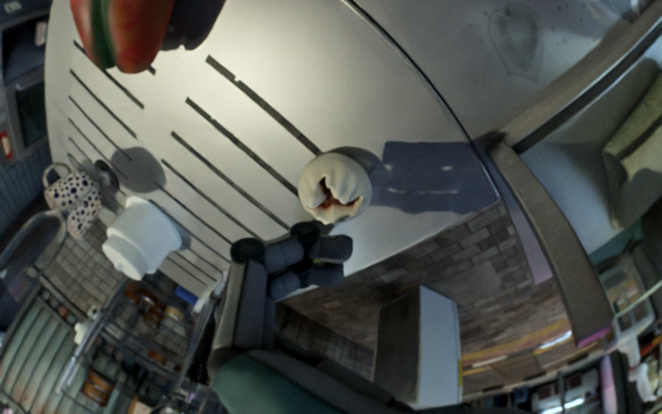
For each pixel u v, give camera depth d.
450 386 1.080
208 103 0.170
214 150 0.198
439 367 1.155
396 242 0.216
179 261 0.358
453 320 1.482
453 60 0.113
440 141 0.148
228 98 0.164
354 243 0.230
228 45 0.138
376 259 0.237
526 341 2.008
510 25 0.085
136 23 0.086
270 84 0.151
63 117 0.217
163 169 0.229
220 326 0.074
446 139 0.145
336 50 0.128
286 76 0.146
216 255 0.309
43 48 0.501
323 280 0.117
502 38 0.092
